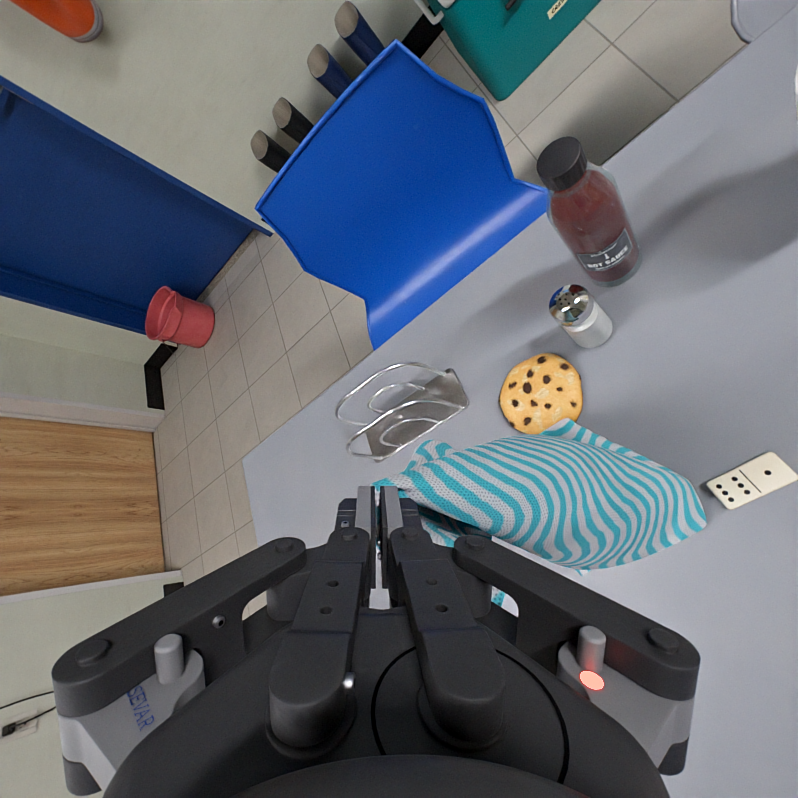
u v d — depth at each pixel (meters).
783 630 0.304
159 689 0.084
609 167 0.431
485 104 0.653
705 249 0.368
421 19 1.606
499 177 0.762
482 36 1.237
